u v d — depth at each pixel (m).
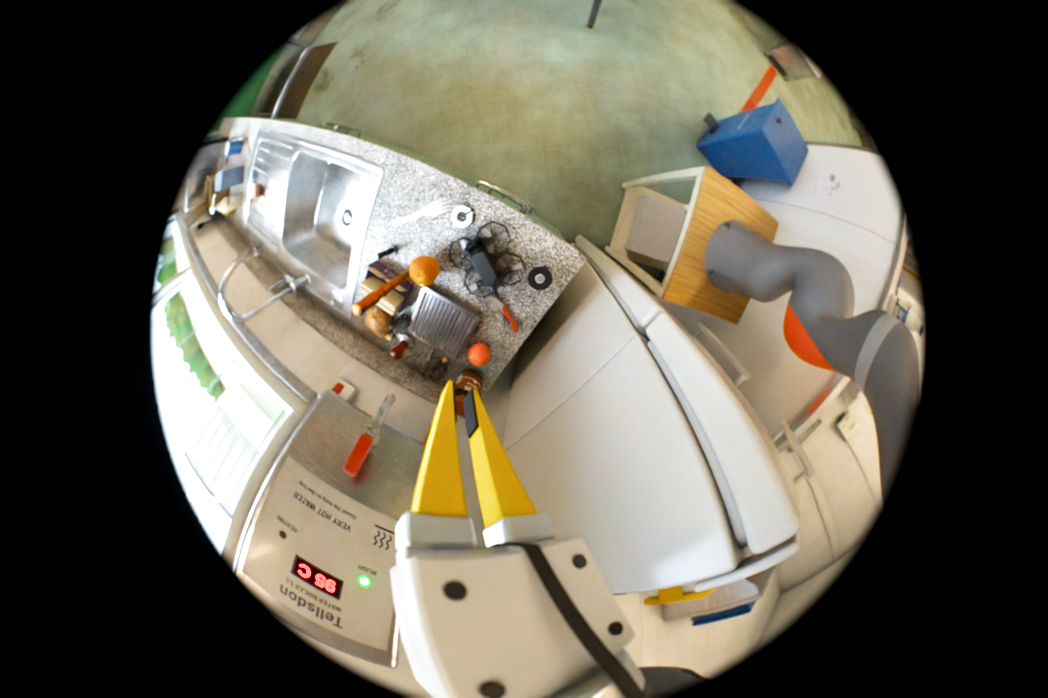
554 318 0.828
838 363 0.136
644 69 0.605
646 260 1.181
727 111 0.633
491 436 0.110
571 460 0.344
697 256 0.535
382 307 0.493
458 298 0.543
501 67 0.671
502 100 0.813
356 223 0.566
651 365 0.303
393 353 0.545
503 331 0.592
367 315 0.521
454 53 0.566
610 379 0.374
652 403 0.266
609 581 0.143
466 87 0.743
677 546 0.123
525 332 0.591
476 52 0.582
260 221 0.345
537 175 1.080
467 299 0.544
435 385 0.681
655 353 0.322
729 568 0.066
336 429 0.265
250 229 0.342
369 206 0.400
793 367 0.412
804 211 0.419
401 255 0.479
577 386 0.457
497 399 0.820
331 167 0.432
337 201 0.510
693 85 0.591
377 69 0.511
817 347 0.191
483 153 1.003
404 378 0.624
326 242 0.587
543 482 0.370
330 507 0.169
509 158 1.024
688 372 0.237
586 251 0.898
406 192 0.395
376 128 0.816
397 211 0.418
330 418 0.269
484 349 0.585
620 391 0.335
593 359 0.456
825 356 0.170
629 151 0.959
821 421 1.015
